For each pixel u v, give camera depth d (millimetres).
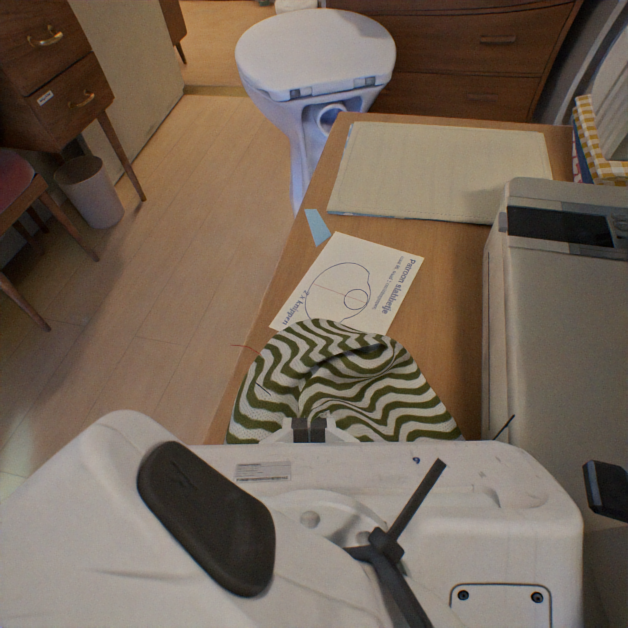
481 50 1407
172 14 2343
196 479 79
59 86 1191
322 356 261
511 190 337
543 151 513
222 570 65
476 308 381
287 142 1941
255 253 1506
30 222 1646
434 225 452
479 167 502
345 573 81
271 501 133
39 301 1441
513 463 170
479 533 122
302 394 273
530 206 324
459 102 1564
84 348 1302
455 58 1447
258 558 72
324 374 279
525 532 123
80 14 1549
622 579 161
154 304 1391
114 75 1735
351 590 78
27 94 1107
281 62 1156
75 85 1242
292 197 1600
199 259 1508
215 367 1222
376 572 89
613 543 165
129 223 1664
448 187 483
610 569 166
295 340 302
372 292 400
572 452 210
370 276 413
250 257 1495
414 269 414
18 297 1223
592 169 428
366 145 549
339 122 598
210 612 60
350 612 72
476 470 168
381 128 572
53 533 65
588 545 180
